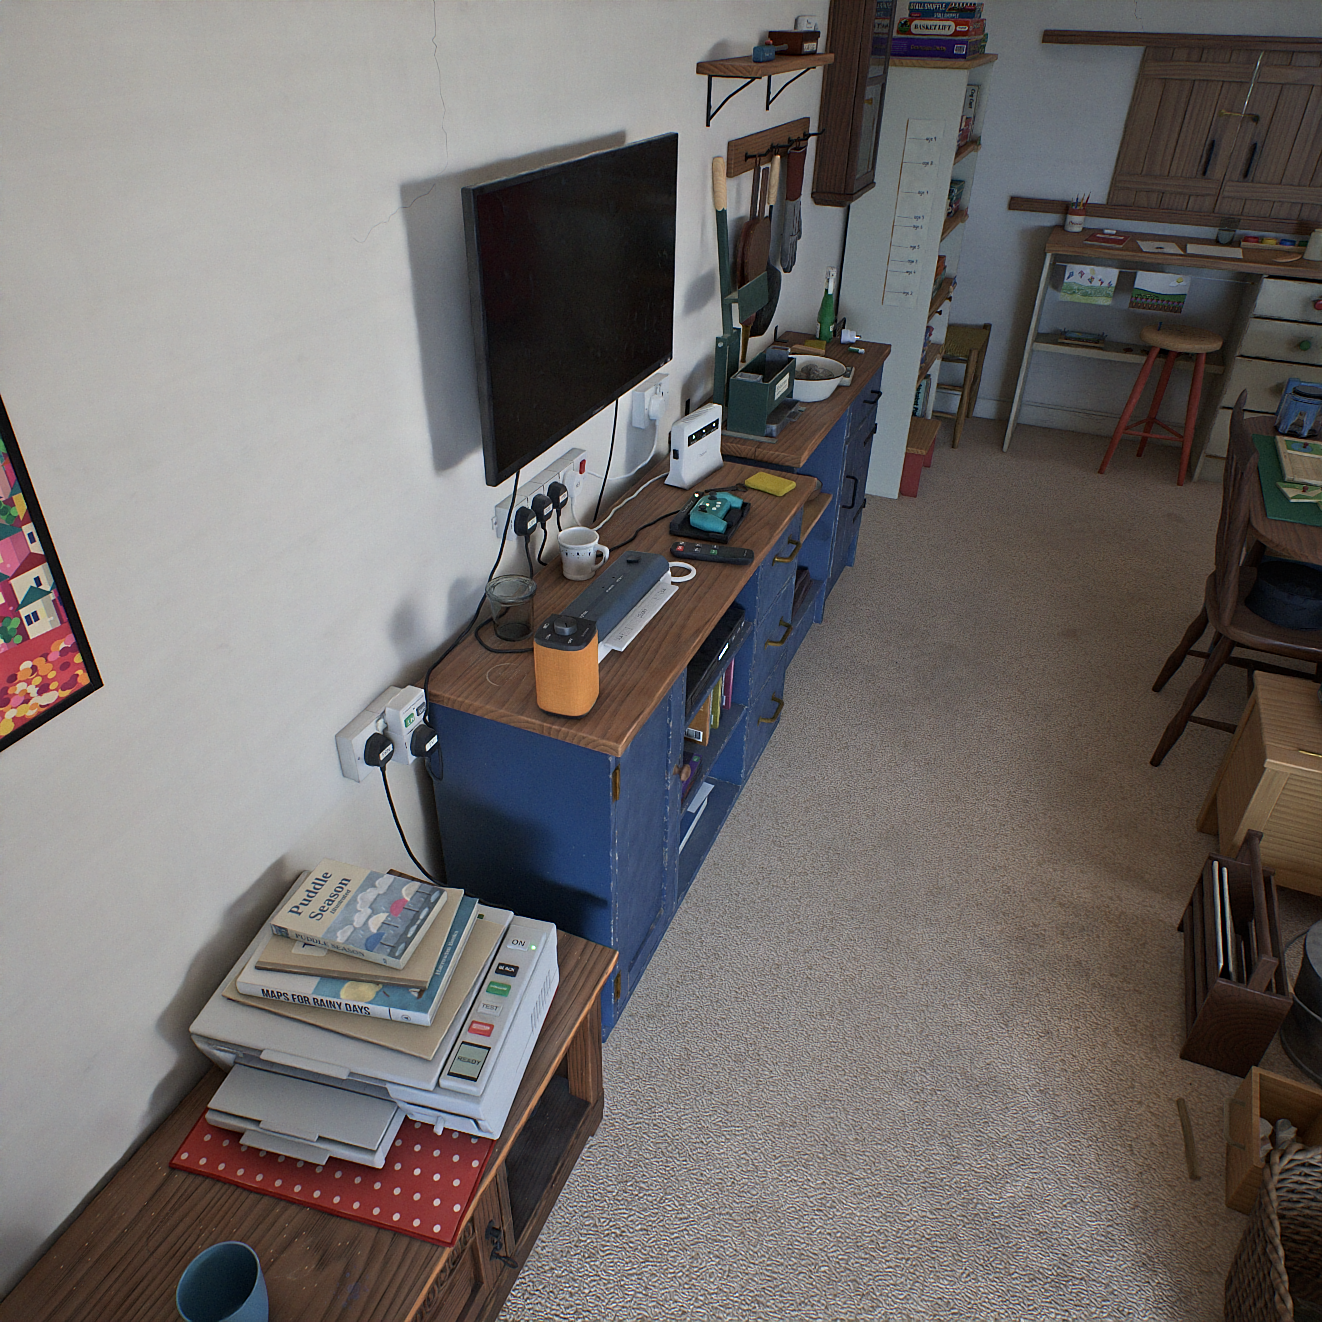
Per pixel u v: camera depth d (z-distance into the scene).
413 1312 1.161
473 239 1.357
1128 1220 1.693
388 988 1.296
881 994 2.067
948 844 2.435
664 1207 1.699
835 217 3.531
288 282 1.214
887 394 3.890
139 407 1.061
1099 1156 1.786
